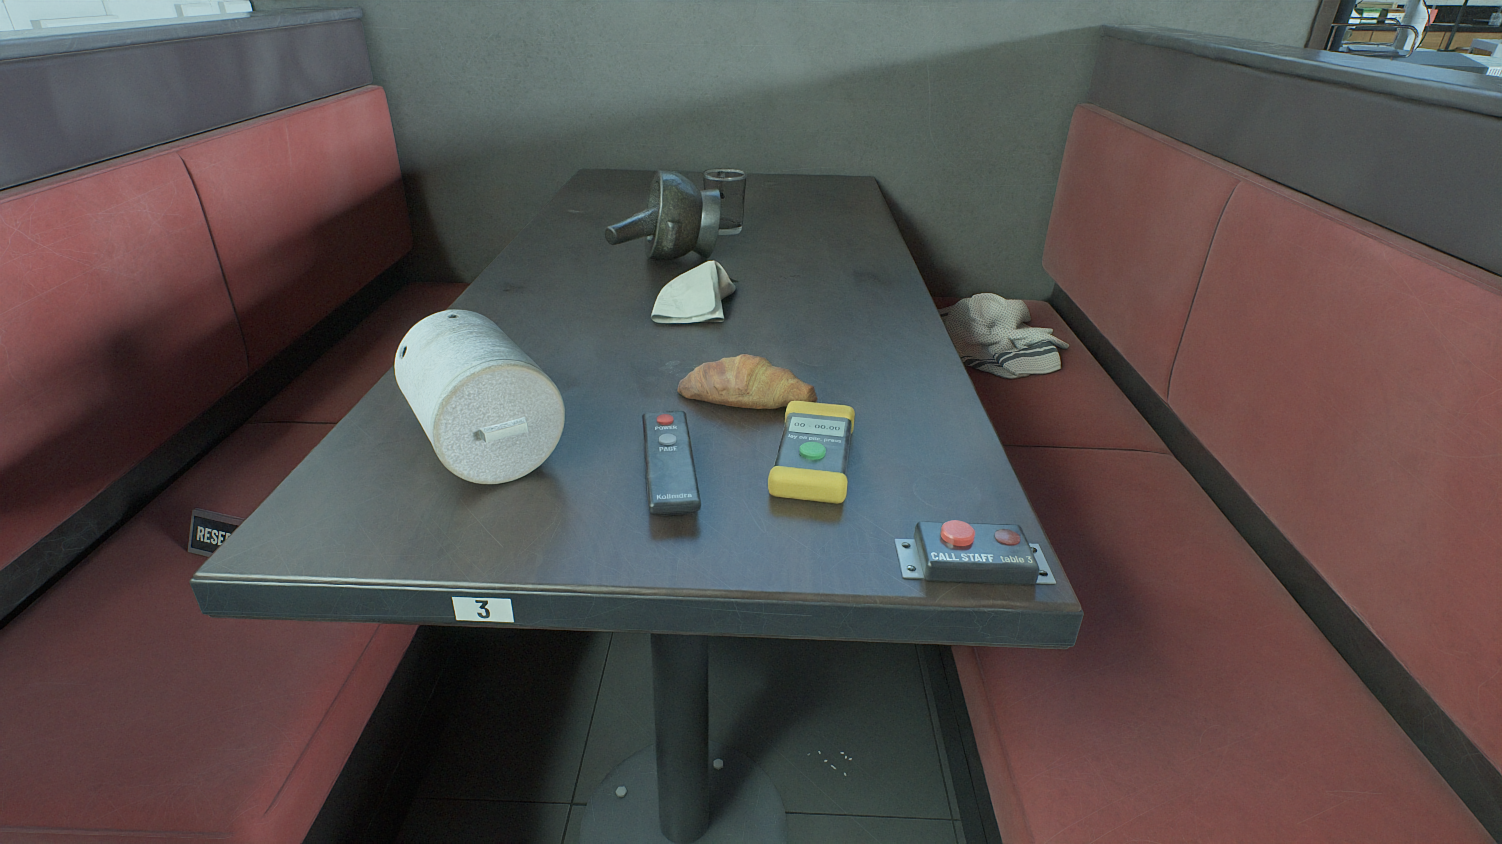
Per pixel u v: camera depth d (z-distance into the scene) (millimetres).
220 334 1290
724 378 880
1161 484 1286
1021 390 1565
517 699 1463
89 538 1122
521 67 1822
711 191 1294
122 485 1177
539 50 1803
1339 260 953
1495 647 736
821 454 756
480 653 1558
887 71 1801
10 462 937
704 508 726
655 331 1075
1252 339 1108
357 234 1710
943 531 660
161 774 802
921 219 1960
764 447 820
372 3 1769
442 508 719
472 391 696
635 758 1350
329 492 737
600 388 927
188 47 1252
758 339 1058
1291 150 1097
